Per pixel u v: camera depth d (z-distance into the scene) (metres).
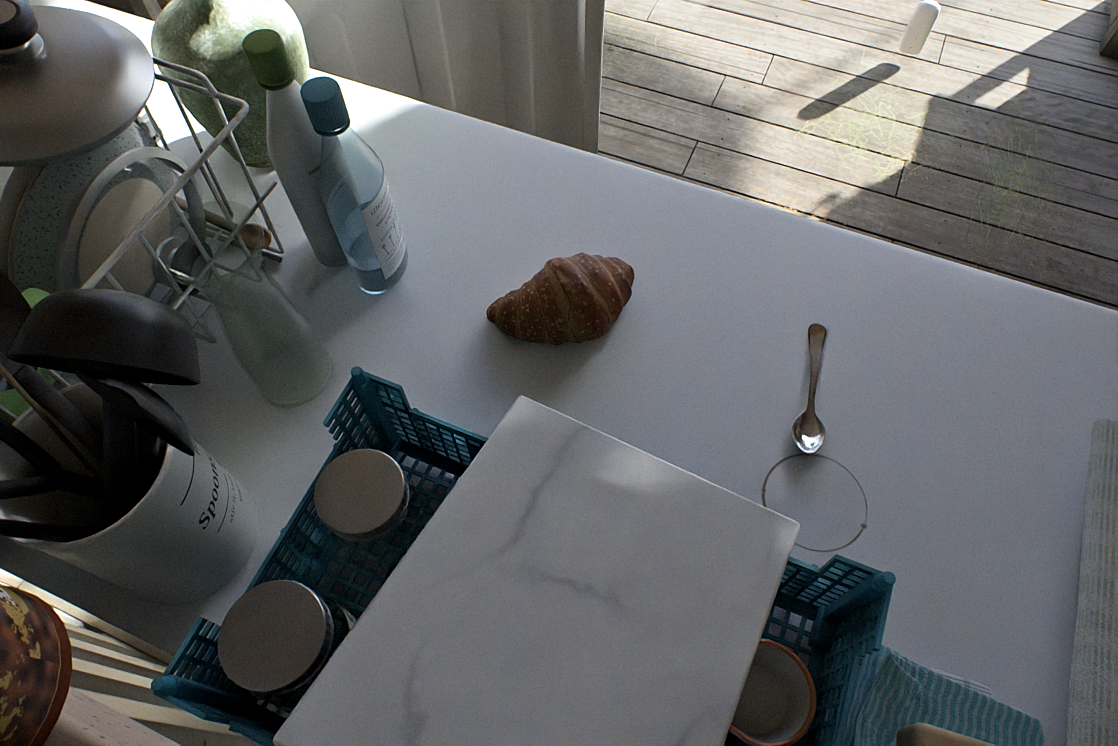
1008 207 1.932
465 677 0.433
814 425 0.645
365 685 0.427
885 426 0.646
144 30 0.913
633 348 0.687
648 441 0.641
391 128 0.828
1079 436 0.640
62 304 0.353
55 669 0.237
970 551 0.593
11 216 0.535
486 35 1.237
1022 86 2.151
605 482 0.522
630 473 0.528
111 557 0.470
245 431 0.649
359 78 1.198
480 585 0.469
